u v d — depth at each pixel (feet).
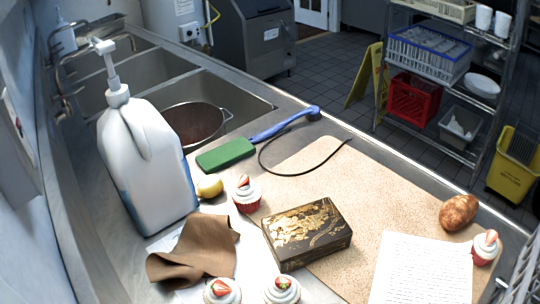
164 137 1.879
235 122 4.203
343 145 2.767
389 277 1.726
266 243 1.996
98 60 5.919
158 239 2.075
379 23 12.548
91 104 4.775
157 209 2.011
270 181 2.468
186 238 2.001
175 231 2.129
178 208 2.140
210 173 2.573
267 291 1.595
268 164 2.648
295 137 2.919
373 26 12.875
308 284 1.771
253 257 1.947
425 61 5.985
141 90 5.359
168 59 5.172
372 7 12.404
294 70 10.937
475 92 5.284
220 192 2.360
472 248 1.690
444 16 4.833
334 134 2.925
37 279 0.624
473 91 5.285
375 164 2.547
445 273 1.673
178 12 6.995
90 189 2.485
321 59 11.647
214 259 1.896
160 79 5.531
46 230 1.002
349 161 2.597
